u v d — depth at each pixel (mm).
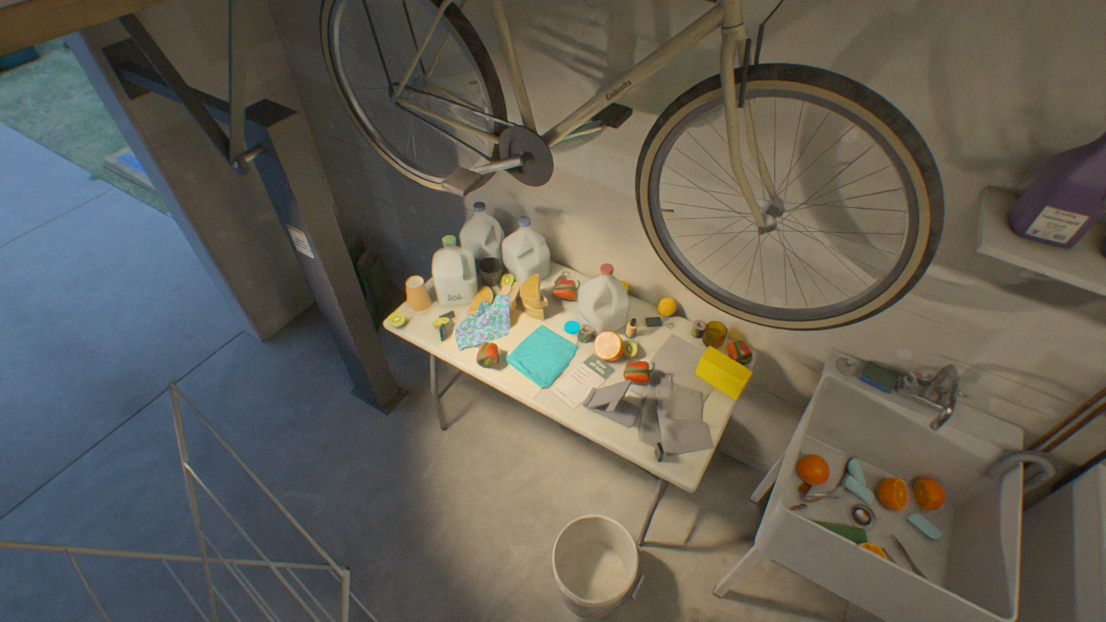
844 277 1622
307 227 1786
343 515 2248
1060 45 1049
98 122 4226
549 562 2156
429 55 1903
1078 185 1029
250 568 2095
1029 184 1133
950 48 1144
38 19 529
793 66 1015
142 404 2556
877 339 1698
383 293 2908
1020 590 1530
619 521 2276
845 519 1732
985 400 1635
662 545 2216
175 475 2331
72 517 2191
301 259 1969
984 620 1296
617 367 1892
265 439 2463
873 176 1395
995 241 1129
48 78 4638
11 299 2961
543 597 2070
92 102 4421
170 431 2469
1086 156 1016
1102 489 1397
